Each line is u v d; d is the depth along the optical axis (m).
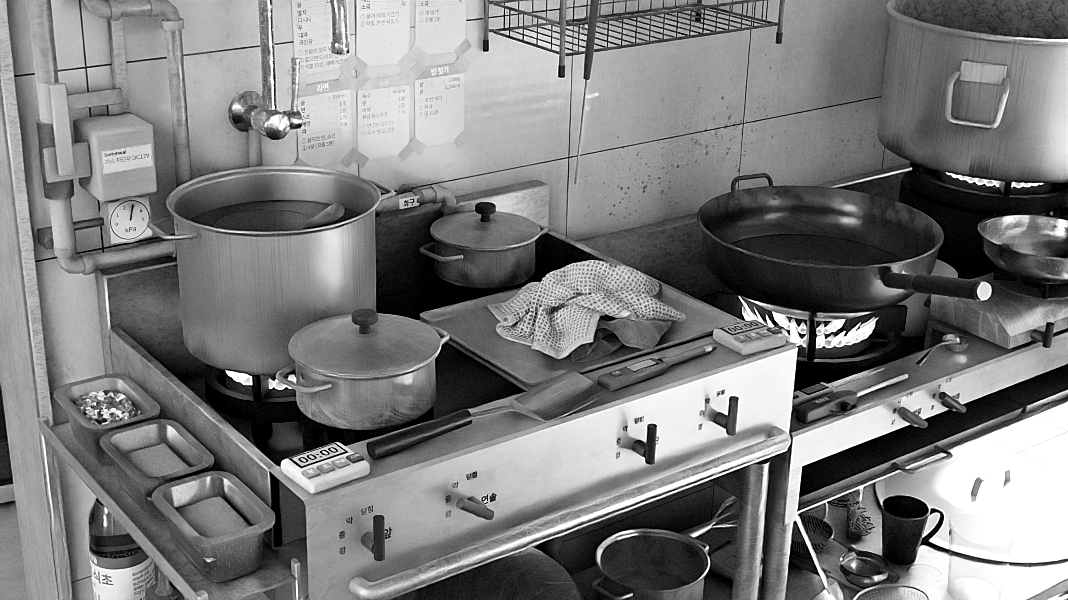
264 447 1.899
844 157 2.849
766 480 2.061
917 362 2.271
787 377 1.993
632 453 1.855
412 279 2.267
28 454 2.079
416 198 2.200
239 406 1.901
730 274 2.238
